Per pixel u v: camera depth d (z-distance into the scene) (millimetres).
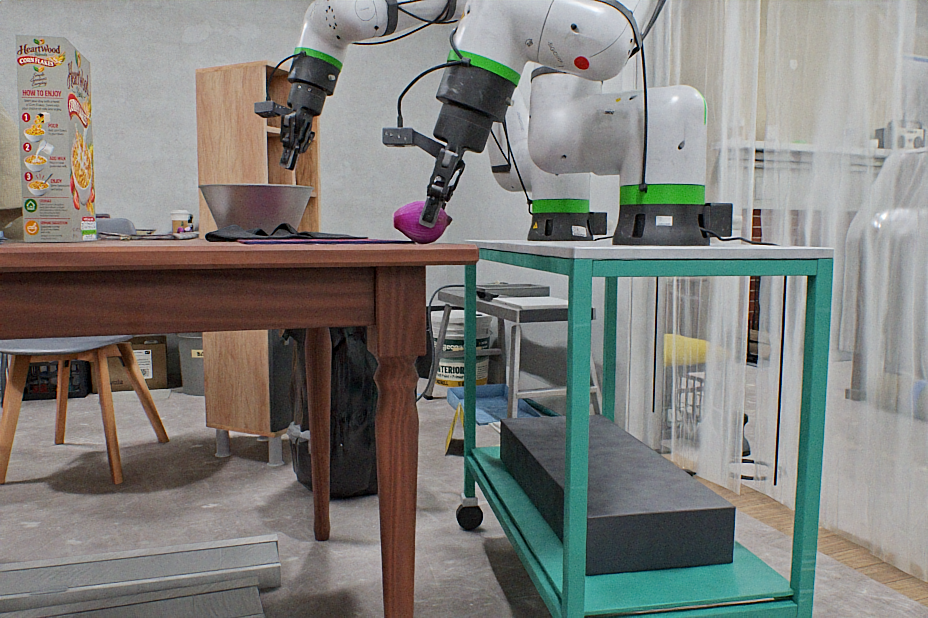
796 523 1139
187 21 3930
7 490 2198
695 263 1050
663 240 1135
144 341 3852
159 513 2035
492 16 960
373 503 2125
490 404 3335
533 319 2573
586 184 1699
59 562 1614
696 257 1047
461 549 1818
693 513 1221
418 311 1054
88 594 1497
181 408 3252
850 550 1803
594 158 1212
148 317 952
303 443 2126
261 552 1683
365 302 1044
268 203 1555
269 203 1556
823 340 1095
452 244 1013
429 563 1740
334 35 1459
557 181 1675
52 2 3710
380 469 1083
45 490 2203
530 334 3422
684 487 1327
